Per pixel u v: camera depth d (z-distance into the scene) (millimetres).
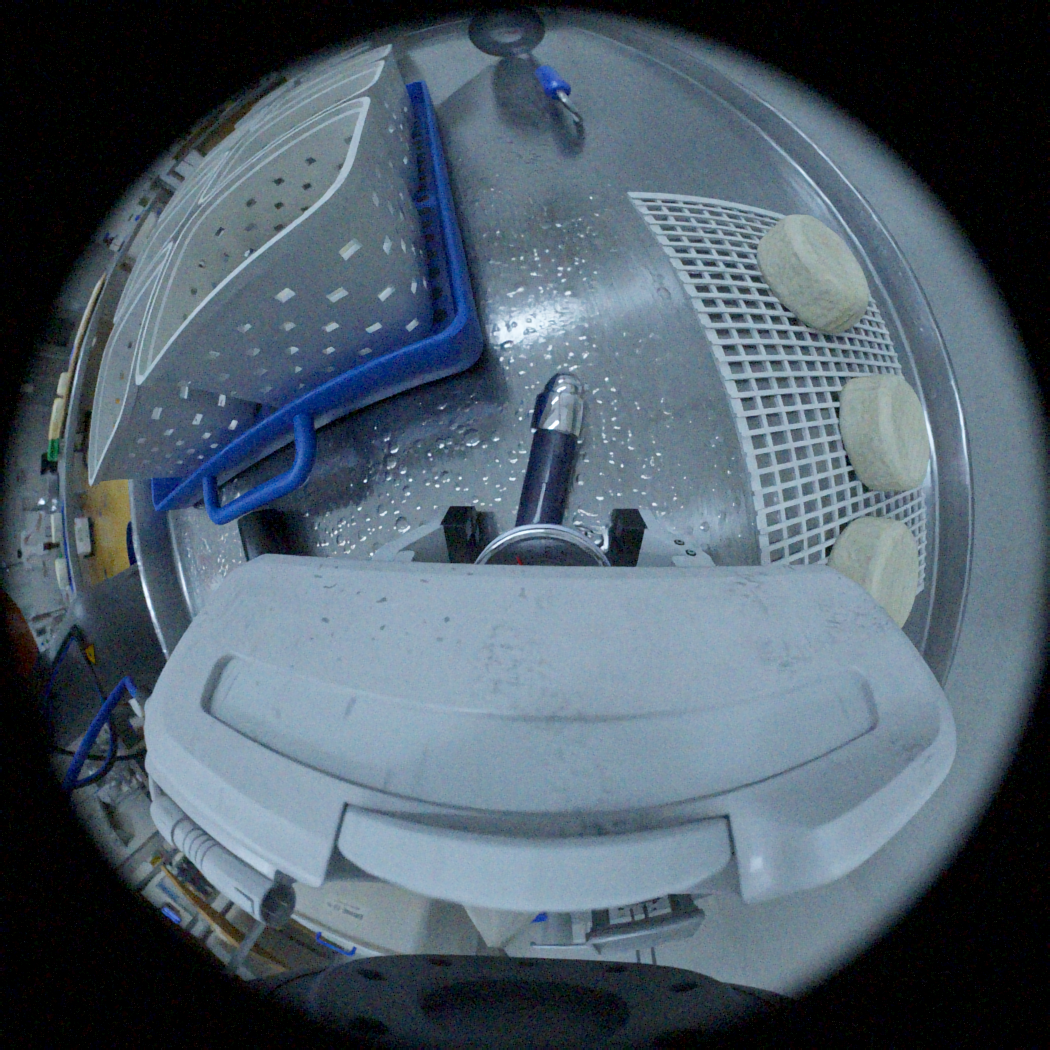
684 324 112
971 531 68
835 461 113
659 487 123
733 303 107
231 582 63
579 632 55
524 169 101
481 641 54
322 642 51
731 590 62
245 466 126
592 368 119
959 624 77
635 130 85
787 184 78
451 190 106
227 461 109
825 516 118
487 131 93
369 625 56
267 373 84
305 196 61
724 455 119
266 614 55
